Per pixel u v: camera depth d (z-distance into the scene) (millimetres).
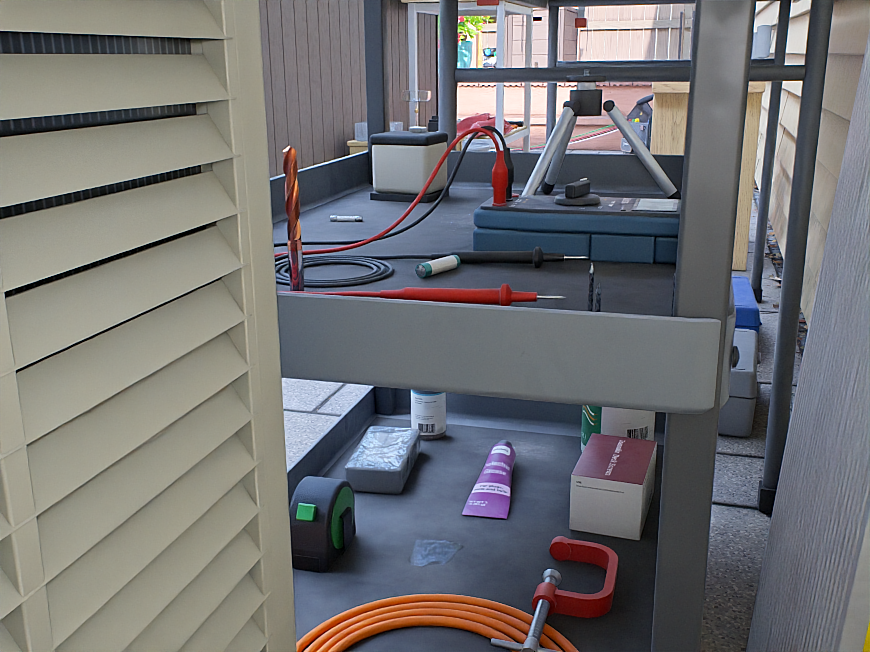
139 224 306
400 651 770
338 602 839
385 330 463
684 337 423
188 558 353
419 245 804
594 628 798
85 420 294
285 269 709
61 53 282
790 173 2433
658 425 1195
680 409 434
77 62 279
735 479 1337
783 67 1117
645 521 979
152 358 316
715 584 1074
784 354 1186
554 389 447
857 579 465
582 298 625
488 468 1057
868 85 627
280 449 418
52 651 274
